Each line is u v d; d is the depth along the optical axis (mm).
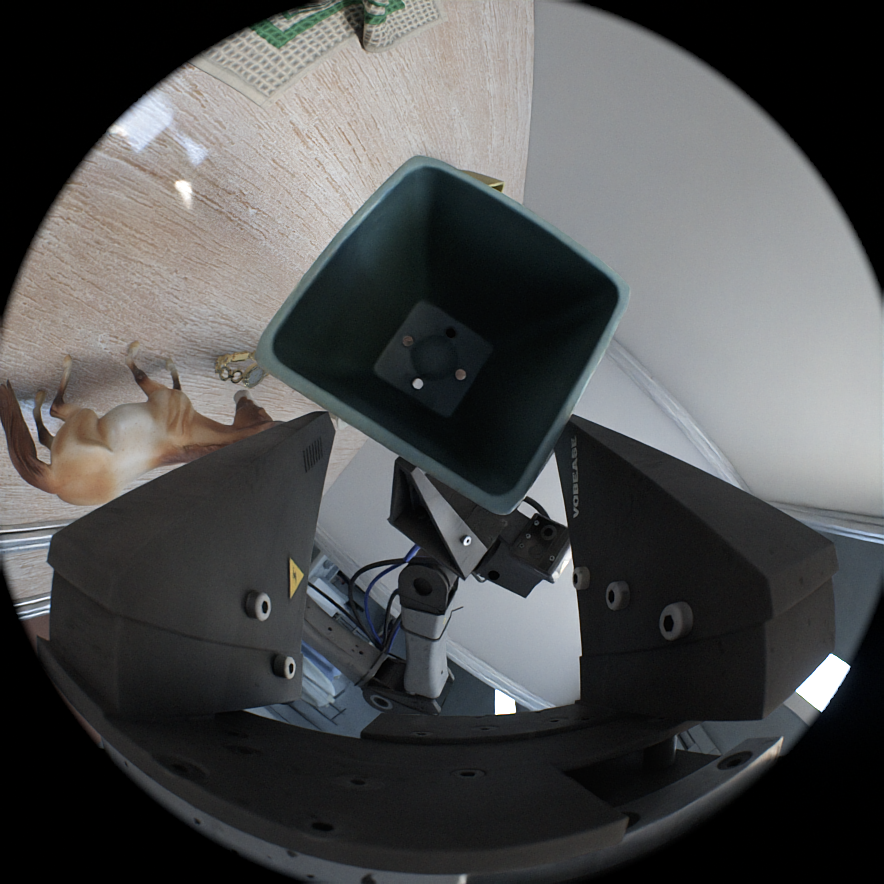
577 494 91
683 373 682
